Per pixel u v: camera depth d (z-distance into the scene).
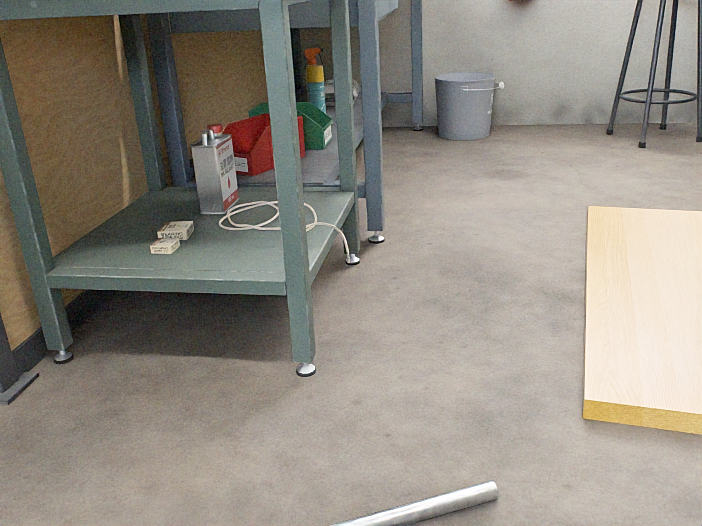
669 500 0.970
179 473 1.076
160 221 1.574
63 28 1.482
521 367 1.304
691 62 2.965
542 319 1.472
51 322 1.365
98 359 1.412
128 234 1.505
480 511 0.969
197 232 1.494
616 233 1.798
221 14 1.791
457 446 1.101
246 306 1.602
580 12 2.963
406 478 1.039
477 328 1.450
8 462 1.122
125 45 1.664
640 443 1.085
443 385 1.262
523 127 3.140
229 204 1.627
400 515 0.939
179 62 2.059
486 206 2.163
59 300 1.369
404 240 1.933
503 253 1.812
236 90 2.548
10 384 1.318
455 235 1.948
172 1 1.079
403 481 1.033
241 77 2.599
